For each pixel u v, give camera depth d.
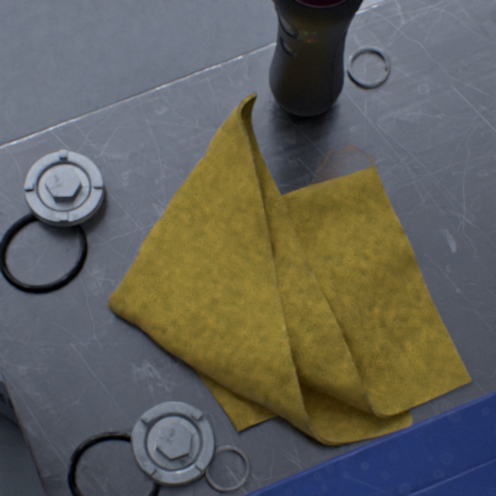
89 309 0.688
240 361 0.653
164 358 0.681
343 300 0.675
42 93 1.731
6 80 1.735
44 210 0.683
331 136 0.714
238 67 0.724
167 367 0.680
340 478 0.572
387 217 0.693
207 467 0.656
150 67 1.741
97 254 0.695
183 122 0.715
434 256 0.697
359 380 0.657
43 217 0.681
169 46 1.749
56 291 0.690
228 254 0.681
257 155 0.707
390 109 0.718
